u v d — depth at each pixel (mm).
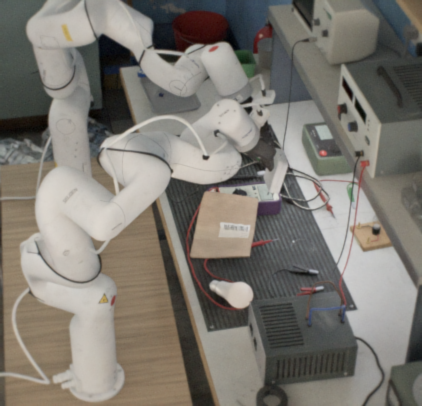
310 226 2696
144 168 1920
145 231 2753
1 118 4359
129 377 2351
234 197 2690
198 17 4866
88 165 2781
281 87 3117
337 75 2675
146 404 2290
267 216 2725
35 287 2146
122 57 4963
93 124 4096
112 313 2192
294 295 2492
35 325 2477
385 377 2293
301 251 2617
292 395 2251
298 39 2819
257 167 2895
